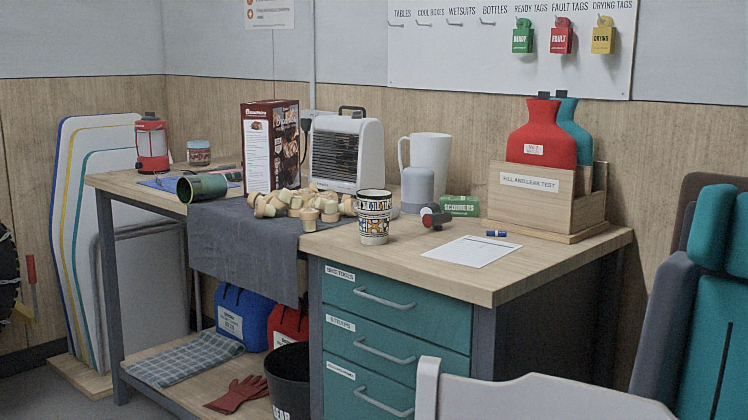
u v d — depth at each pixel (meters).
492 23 1.886
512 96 1.909
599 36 1.651
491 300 1.277
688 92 1.587
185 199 1.982
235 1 2.696
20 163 2.744
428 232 1.678
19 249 2.794
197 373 2.480
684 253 1.359
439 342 1.420
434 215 1.676
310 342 1.724
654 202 1.684
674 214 1.655
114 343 2.549
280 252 1.684
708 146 1.576
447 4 1.994
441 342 1.416
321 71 2.424
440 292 1.360
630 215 1.731
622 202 1.740
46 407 2.598
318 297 1.674
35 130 2.767
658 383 1.288
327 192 1.881
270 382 1.964
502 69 1.903
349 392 1.646
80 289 2.677
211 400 2.299
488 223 1.722
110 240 2.473
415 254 1.498
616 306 1.749
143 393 2.461
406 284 1.458
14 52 2.663
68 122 2.738
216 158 2.783
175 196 2.069
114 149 2.707
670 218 1.663
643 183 1.695
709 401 1.297
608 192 1.761
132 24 2.994
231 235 1.822
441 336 1.413
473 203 1.819
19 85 2.696
